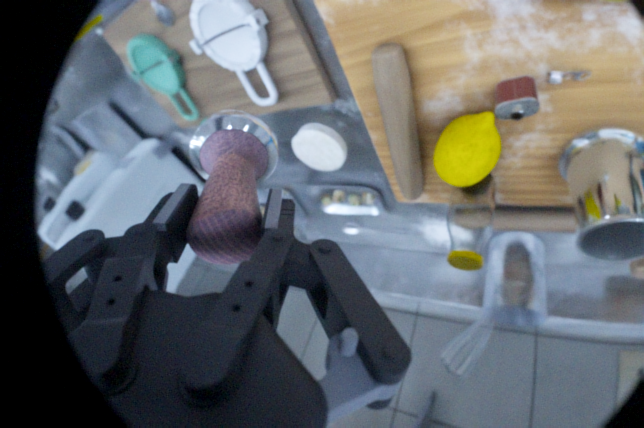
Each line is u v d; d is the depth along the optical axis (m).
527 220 0.458
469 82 0.310
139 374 0.060
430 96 0.340
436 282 0.656
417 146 0.378
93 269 0.093
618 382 0.424
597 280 0.535
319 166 0.522
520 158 0.370
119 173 0.573
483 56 0.283
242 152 0.175
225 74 0.418
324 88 0.389
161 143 0.640
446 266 0.673
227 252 0.131
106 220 0.539
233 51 0.372
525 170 0.383
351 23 0.296
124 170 0.577
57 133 1.027
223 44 0.367
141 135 0.682
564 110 0.298
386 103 0.320
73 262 0.081
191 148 0.179
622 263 0.515
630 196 0.246
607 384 0.434
